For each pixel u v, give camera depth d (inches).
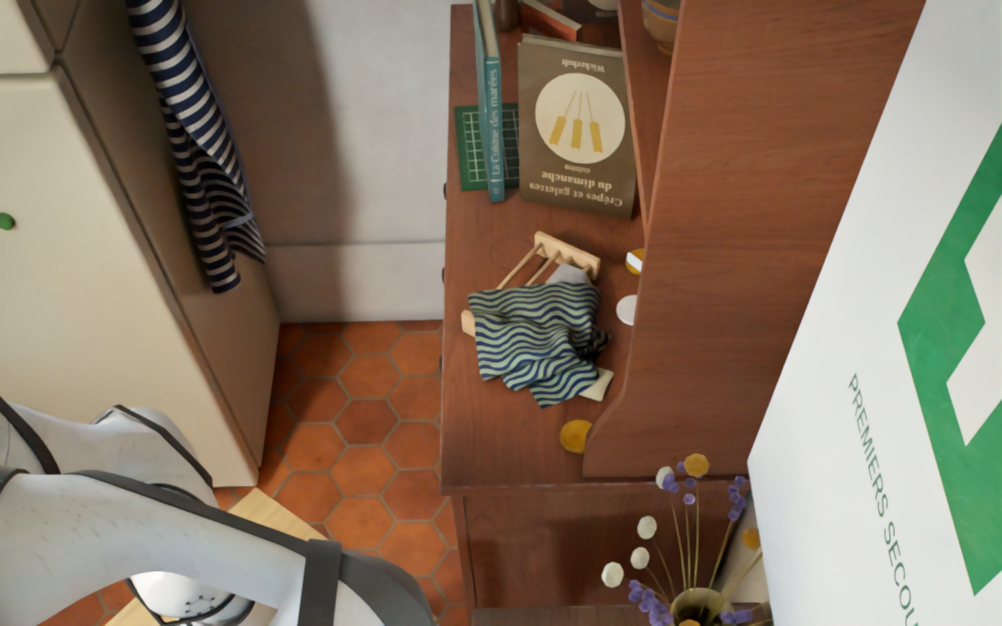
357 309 94.96
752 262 33.31
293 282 91.34
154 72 56.82
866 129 28.43
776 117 27.98
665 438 43.24
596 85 47.74
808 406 21.15
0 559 18.92
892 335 16.39
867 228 17.42
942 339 14.44
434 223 85.57
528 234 54.35
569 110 49.46
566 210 55.27
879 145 16.77
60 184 54.32
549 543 52.34
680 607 39.11
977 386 13.39
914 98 15.28
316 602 20.10
